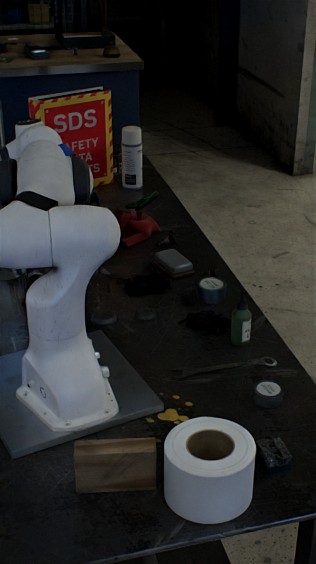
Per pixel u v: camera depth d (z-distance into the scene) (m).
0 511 1.335
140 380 1.639
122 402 1.573
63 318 1.488
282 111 5.153
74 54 3.840
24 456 1.456
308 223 4.475
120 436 1.510
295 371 1.709
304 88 4.854
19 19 5.315
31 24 5.291
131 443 1.358
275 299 3.714
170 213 2.432
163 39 7.203
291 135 5.065
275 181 5.030
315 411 1.589
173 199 2.529
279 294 3.756
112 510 1.342
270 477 1.420
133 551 1.265
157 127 5.949
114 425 1.533
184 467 1.283
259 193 4.850
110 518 1.326
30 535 1.290
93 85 3.773
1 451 1.467
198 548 2.121
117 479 1.366
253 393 1.613
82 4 5.235
